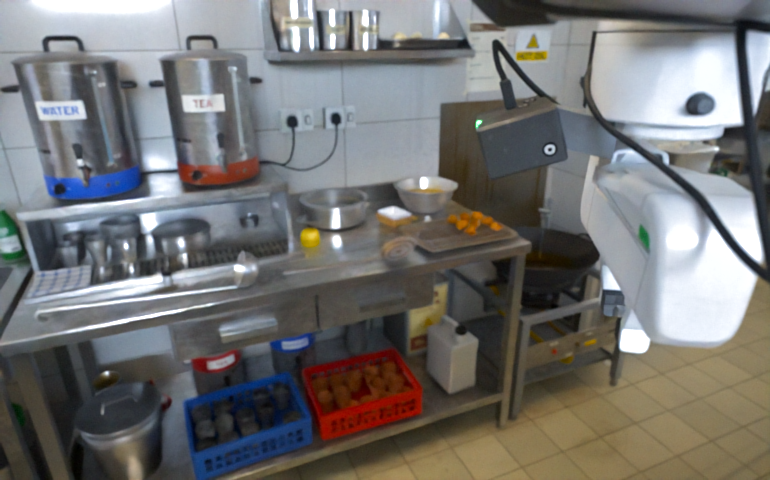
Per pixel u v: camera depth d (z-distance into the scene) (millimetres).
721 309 235
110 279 1485
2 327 1315
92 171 1498
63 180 1494
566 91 2458
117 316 1329
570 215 2568
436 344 2042
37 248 1542
